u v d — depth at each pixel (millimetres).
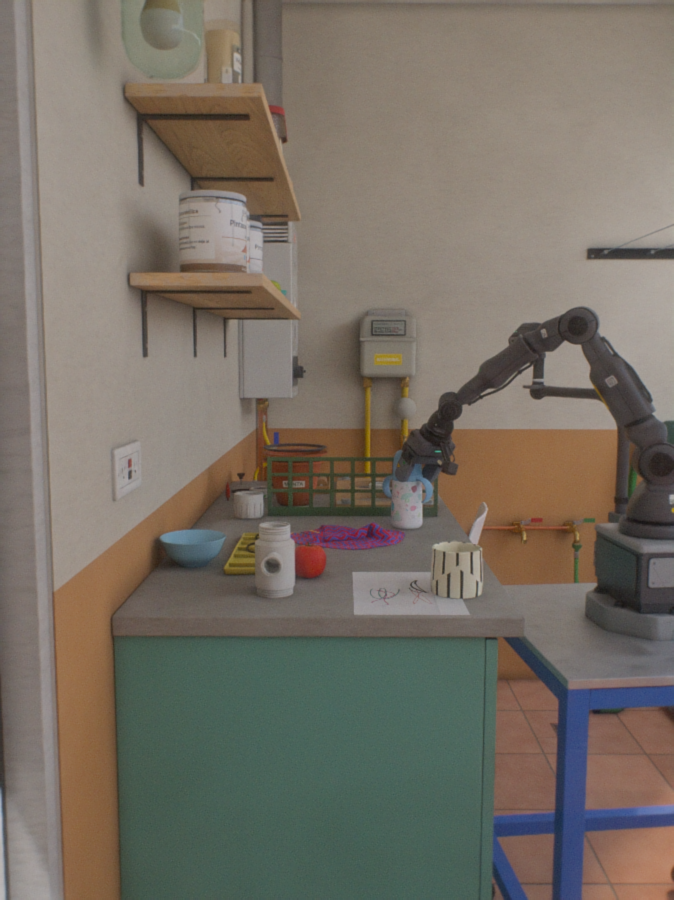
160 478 1503
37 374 915
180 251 1311
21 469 902
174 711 1207
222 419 2274
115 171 1200
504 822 1890
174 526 1629
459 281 3092
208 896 1240
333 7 2982
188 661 1198
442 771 1217
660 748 2692
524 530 3099
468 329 3112
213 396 2114
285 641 1195
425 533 1744
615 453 3165
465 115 3024
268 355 2624
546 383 3135
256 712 1207
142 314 1358
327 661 1198
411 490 1775
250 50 2923
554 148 3037
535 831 1898
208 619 1181
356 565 1474
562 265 3085
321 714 1208
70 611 1007
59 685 969
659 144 3036
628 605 1559
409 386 3136
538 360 2009
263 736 1211
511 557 3211
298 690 1203
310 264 3085
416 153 3039
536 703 3040
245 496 1877
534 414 3148
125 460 1234
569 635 1525
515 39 2994
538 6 2982
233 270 1299
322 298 3099
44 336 918
